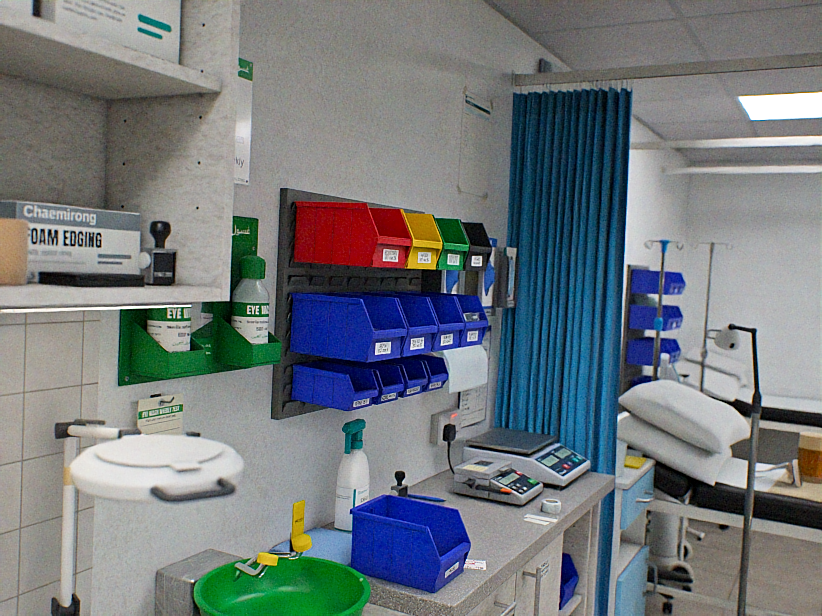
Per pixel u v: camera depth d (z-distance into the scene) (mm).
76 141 1199
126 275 1025
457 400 2535
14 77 1105
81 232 1078
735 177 5591
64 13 979
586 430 2613
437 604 1515
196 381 1503
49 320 1207
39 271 1026
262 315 1527
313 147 1770
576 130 2608
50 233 1036
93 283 979
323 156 1805
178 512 1488
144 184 1209
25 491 1194
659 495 4165
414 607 1539
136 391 1377
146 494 811
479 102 2512
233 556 1524
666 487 3083
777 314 5488
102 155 1241
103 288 970
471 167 2496
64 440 1247
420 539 1562
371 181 1991
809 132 4401
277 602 1492
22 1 925
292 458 1787
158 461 844
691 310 5752
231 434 1601
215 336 1528
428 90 2216
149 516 1425
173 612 1426
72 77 1089
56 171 1173
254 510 1683
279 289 1685
